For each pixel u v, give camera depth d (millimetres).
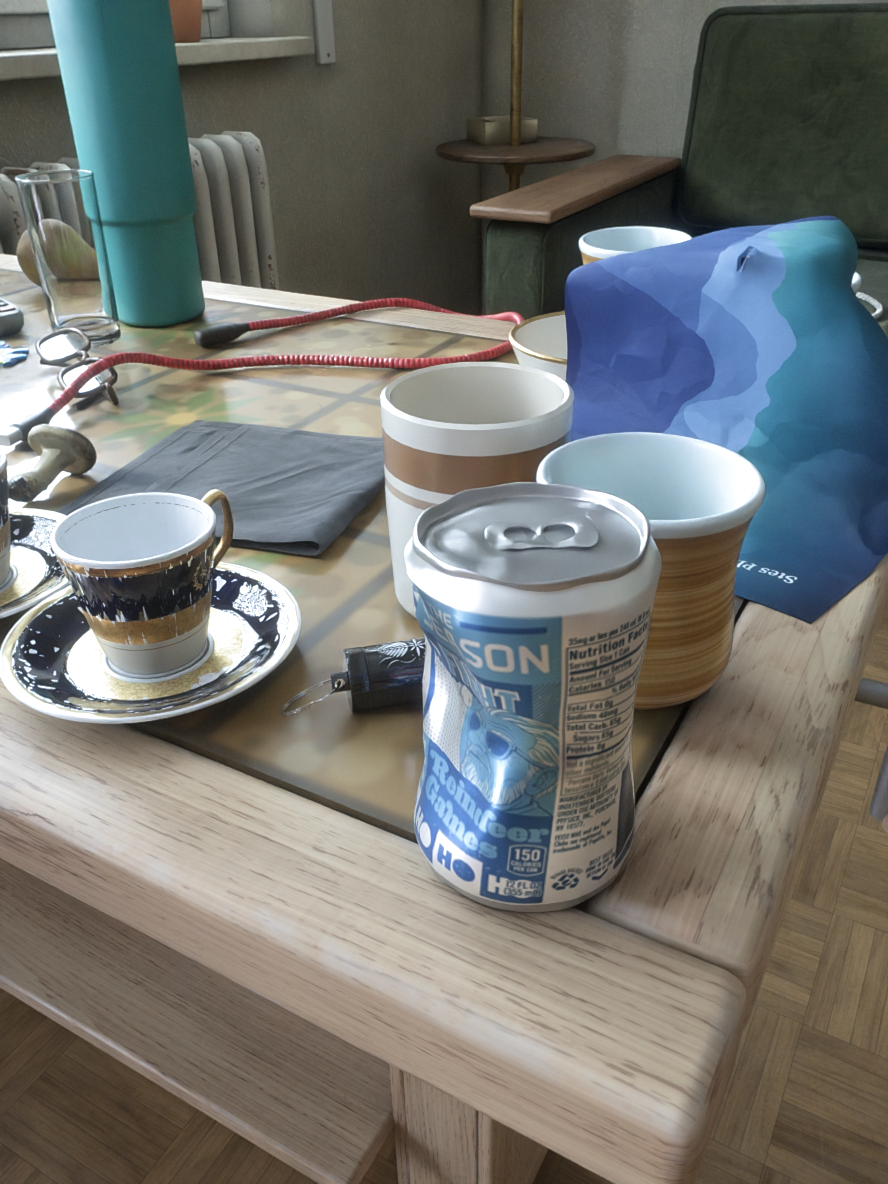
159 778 346
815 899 1124
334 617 437
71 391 657
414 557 257
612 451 379
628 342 548
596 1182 859
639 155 2179
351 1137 717
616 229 716
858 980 1030
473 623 242
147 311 834
